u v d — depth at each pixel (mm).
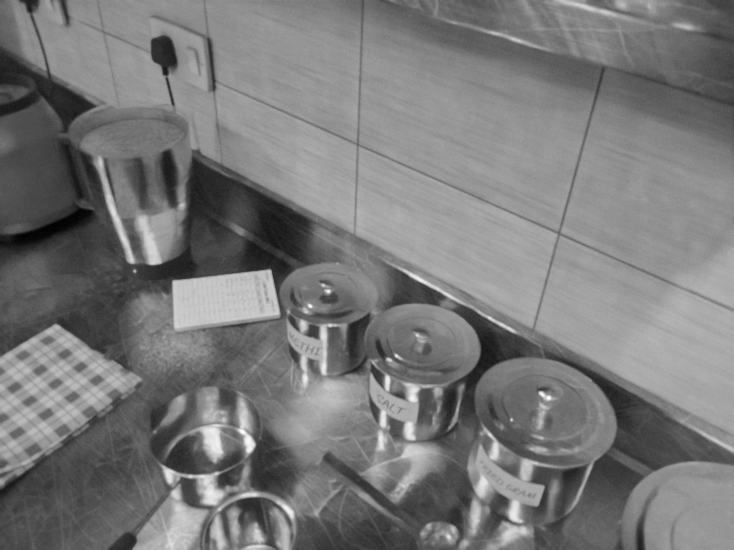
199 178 1142
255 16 904
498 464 688
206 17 973
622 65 346
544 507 699
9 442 767
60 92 1341
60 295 983
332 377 880
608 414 695
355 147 894
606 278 730
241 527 665
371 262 942
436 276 907
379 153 870
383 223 928
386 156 864
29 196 1060
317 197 998
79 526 699
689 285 670
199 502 713
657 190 646
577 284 760
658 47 331
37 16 1313
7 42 1459
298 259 1059
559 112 676
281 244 1071
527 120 704
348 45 819
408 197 872
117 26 1140
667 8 343
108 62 1216
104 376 854
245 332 940
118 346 907
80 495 728
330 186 966
